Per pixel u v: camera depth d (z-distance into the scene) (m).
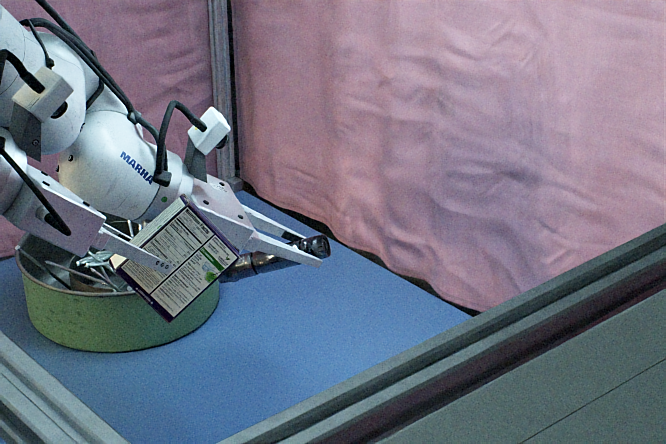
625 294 0.489
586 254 1.403
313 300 1.615
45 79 0.960
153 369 1.478
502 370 0.446
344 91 1.650
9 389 0.416
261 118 1.818
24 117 0.954
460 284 1.589
